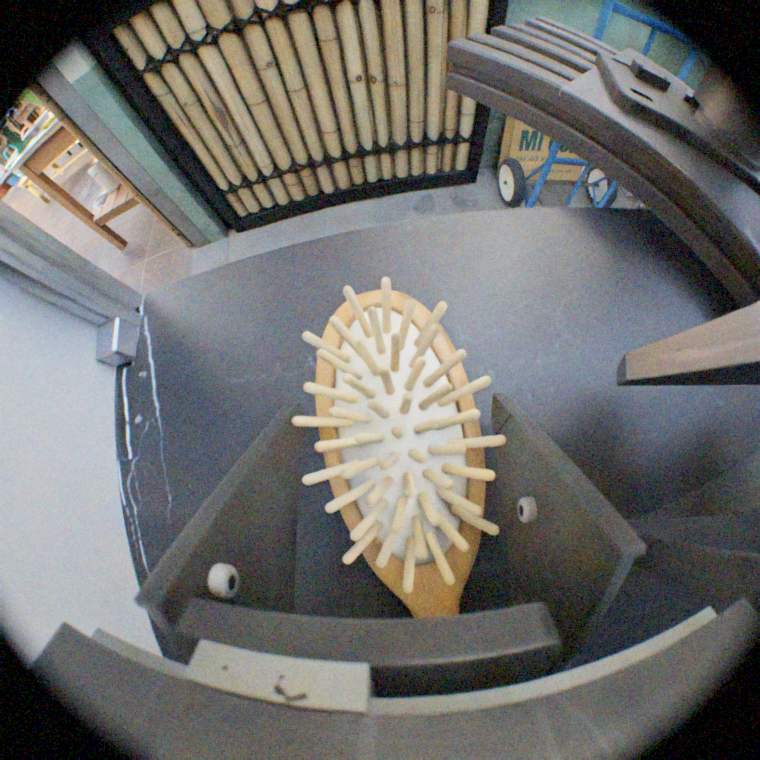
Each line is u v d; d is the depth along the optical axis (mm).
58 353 104
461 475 95
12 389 75
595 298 130
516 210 143
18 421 76
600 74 110
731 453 107
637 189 133
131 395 140
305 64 572
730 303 122
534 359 127
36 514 74
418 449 104
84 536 97
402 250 142
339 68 606
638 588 101
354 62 592
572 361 126
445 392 88
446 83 162
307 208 1143
